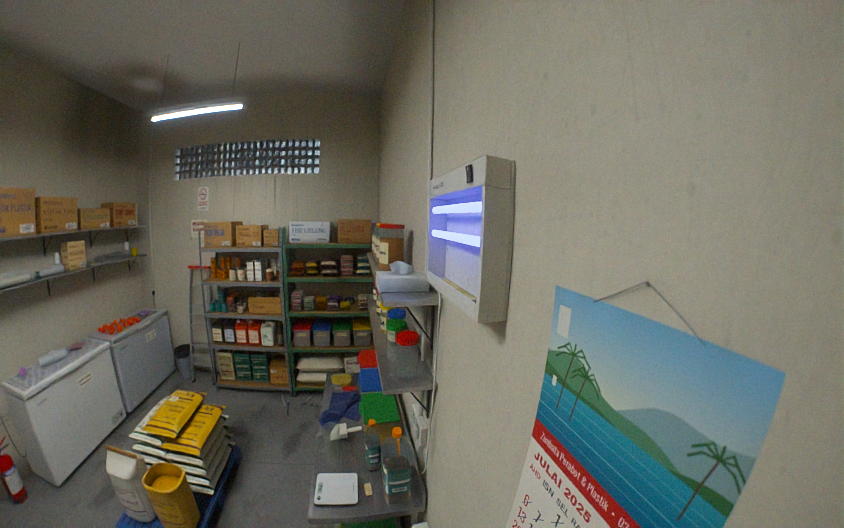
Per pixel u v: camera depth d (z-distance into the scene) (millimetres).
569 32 276
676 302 165
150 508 922
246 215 2969
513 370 453
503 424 471
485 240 451
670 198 170
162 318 2576
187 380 2700
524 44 384
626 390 214
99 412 1303
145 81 1750
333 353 3244
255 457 1938
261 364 2883
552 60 321
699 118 128
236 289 3038
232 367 2792
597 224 271
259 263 2710
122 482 809
